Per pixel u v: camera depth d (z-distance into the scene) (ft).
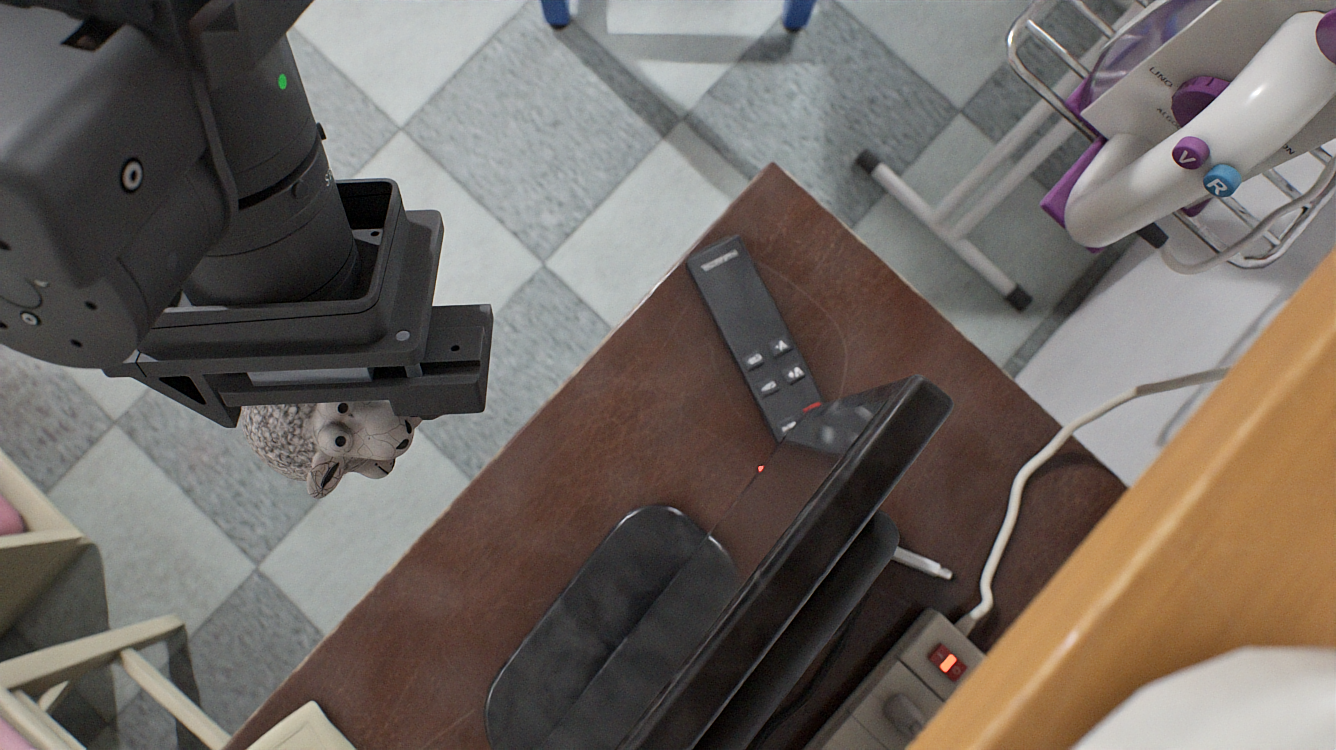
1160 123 1.575
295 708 2.208
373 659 2.221
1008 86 4.623
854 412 1.434
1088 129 1.776
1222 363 2.654
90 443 4.429
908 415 1.219
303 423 1.133
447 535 2.252
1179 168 1.280
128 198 0.655
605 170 4.574
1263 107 1.180
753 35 4.648
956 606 2.236
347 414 1.132
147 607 4.348
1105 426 3.038
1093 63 3.723
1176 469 0.474
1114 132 1.686
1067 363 3.934
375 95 4.613
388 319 1.001
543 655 2.178
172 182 0.704
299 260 0.942
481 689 2.214
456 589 2.239
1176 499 0.451
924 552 2.250
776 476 1.719
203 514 4.395
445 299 4.505
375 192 1.085
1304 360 0.454
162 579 4.362
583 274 4.519
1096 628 0.438
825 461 1.352
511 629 2.229
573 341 4.484
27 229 0.593
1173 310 3.332
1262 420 0.450
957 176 4.573
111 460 4.420
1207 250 3.518
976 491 2.265
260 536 4.384
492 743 2.158
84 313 0.696
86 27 0.660
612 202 4.557
